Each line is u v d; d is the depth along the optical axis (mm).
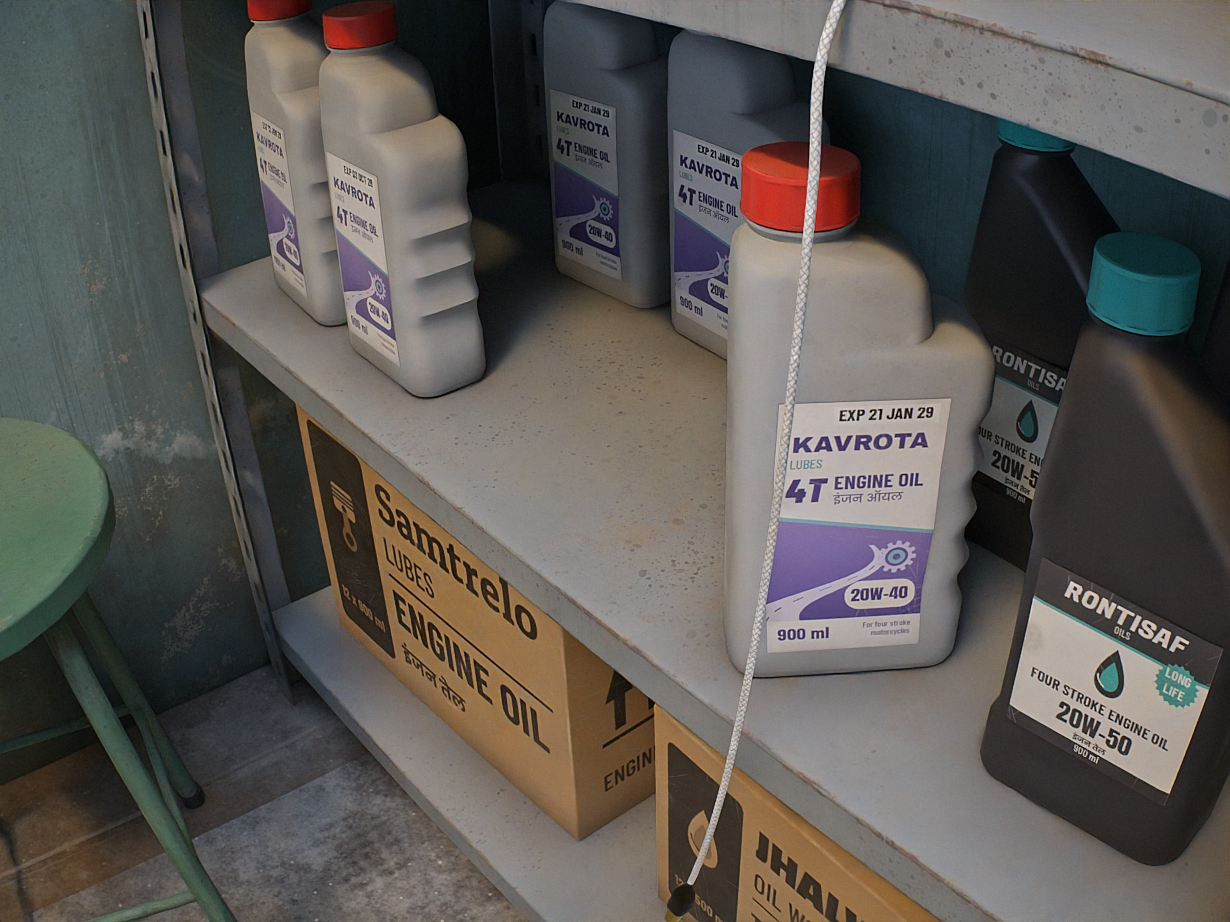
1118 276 401
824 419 517
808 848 696
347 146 783
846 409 514
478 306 952
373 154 756
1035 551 469
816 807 543
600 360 873
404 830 1094
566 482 747
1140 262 402
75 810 1101
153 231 1022
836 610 571
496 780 1016
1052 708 486
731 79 757
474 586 915
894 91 821
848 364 504
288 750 1186
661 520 711
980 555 670
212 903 846
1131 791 467
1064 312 572
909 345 501
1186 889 461
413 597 1016
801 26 386
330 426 852
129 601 1150
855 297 490
